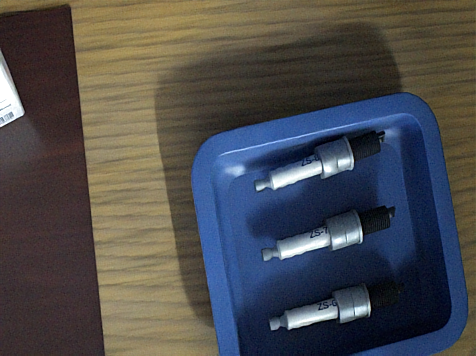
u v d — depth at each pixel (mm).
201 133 547
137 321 538
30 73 551
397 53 549
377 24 551
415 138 529
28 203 544
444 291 517
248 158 536
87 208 543
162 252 541
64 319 537
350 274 534
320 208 538
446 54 549
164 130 548
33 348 536
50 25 553
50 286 539
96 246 542
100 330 536
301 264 535
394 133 539
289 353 528
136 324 537
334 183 539
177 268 540
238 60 551
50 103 549
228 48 551
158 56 552
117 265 541
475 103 545
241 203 539
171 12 554
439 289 523
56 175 545
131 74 551
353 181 539
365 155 529
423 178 526
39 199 544
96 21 554
